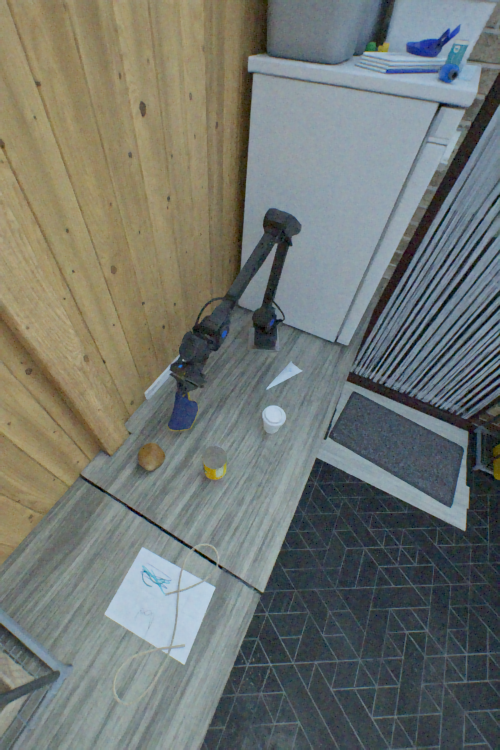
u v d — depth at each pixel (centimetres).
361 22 81.5
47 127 49.9
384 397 234.5
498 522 182.0
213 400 117.6
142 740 64.7
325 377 127.7
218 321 89.1
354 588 157.8
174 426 101.8
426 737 127.0
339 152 88.2
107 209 66.6
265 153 97.7
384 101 76.5
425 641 146.1
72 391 73.3
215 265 122.7
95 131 57.2
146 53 59.9
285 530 90.5
